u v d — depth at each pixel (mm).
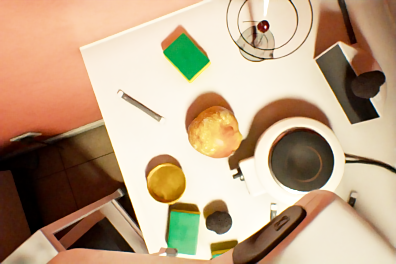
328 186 585
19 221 1367
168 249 266
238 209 648
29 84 776
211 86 660
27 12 492
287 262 99
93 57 677
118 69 673
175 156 659
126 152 666
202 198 653
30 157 1586
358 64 562
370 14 645
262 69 655
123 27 654
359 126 639
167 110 664
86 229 1335
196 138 609
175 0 619
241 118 654
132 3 575
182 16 668
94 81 675
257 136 651
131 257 216
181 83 664
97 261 205
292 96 649
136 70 670
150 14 640
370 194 634
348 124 641
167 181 657
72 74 810
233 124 612
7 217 1303
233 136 605
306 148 579
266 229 121
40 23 535
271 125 607
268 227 121
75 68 779
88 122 1458
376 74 522
